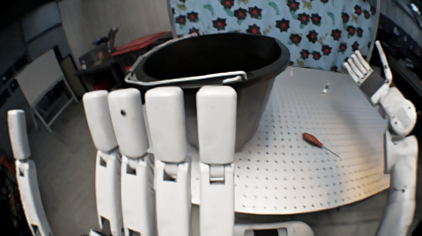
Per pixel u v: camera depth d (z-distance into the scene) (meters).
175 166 0.052
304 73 0.668
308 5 0.492
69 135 1.429
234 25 0.688
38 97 1.127
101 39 1.160
